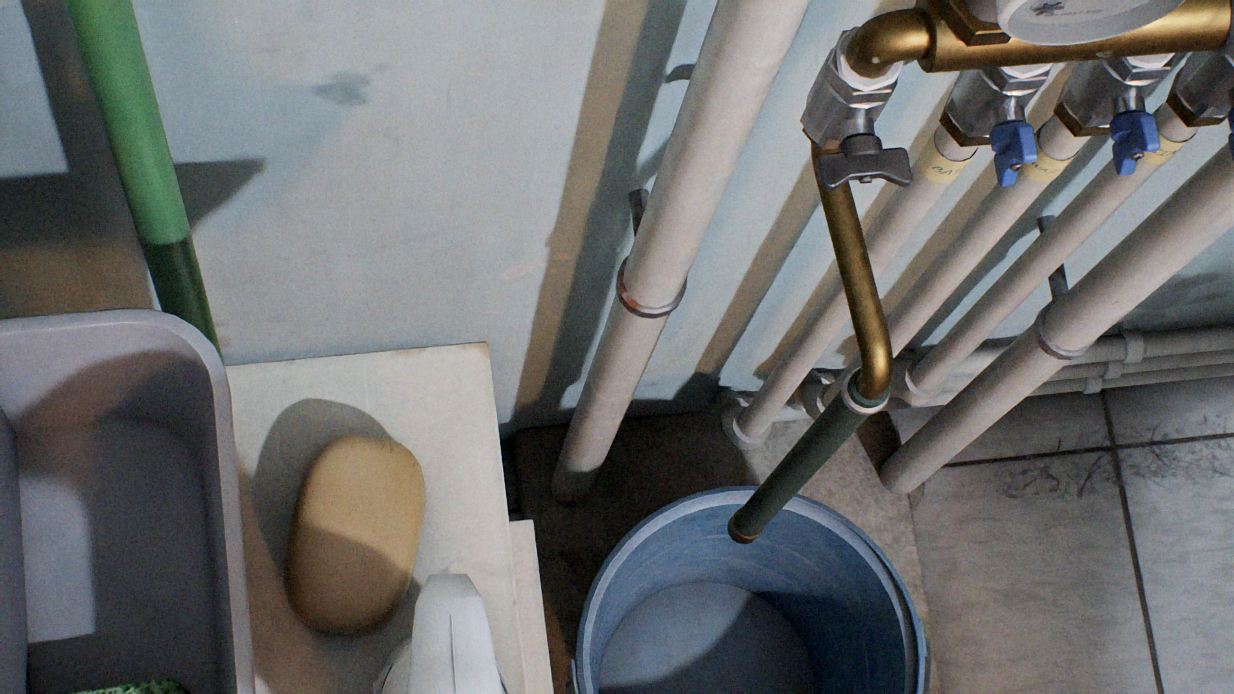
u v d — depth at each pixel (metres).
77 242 1.144
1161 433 1.838
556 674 1.684
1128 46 0.865
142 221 0.935
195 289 1.020
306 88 0.975
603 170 1.139
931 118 1.126
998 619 1.778
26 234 1.121
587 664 1.474
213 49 0.919
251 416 0.841
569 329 1.451
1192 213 1.073
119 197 1.084
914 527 1.752
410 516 0.808
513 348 1.482
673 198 0.994
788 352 1.374
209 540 0.820
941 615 1.773
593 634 1.506
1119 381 1.732
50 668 0.804
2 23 0.868
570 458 1.567
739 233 1.284
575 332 1.461
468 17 0.921
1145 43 0.866
